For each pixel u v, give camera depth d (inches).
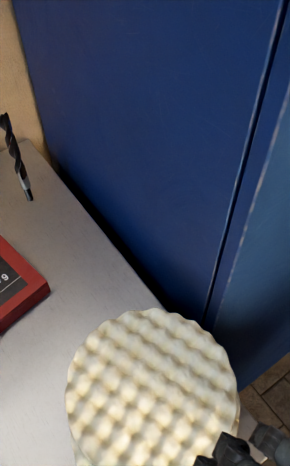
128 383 17.59
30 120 31.36
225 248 18.32
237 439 10.66
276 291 26.93
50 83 25.81
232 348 31.08
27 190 27.71
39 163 30.37
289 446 8.91
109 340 18.61
